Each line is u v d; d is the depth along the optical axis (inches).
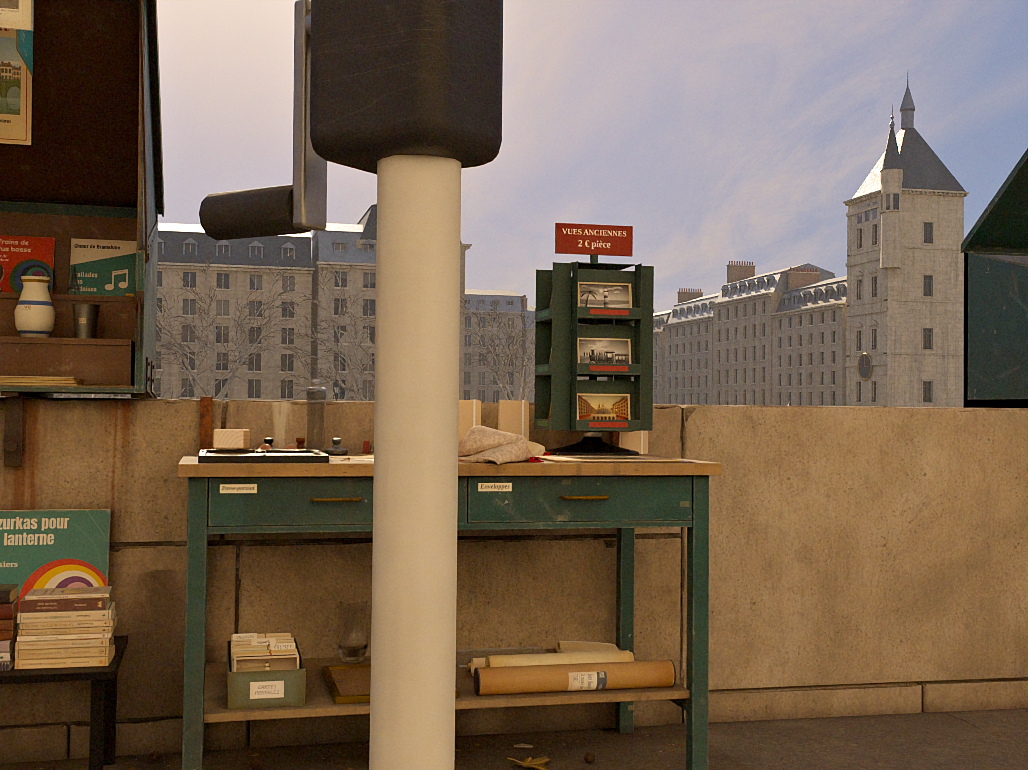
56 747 119.61
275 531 102.49
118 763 118.43
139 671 122.00
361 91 20.95
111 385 130.01
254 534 124.80
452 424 21.27
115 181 140.84
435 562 20.95
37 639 105.19
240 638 114.48
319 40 21.47
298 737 124.99
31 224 140.51
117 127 134.82
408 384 20.91
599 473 107.99
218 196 23.81
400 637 20.83
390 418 21.00
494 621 130.48
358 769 116.75
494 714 129.94
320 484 103.35
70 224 141.48
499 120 21.83
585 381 121.64
